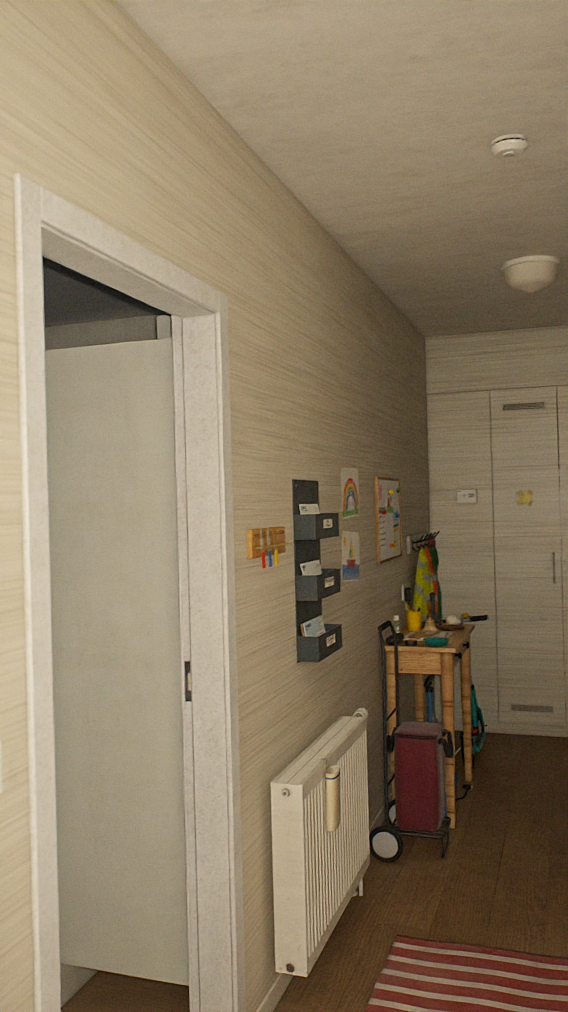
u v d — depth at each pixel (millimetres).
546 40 1989
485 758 4904
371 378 4006
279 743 2637
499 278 4112
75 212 1591
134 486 2434
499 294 4431
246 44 1972
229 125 2378
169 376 2396
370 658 3833
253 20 1876
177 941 2395
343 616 3406
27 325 1440
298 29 1916
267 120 2363
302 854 2431
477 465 5419
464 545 5448
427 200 3023
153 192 1926
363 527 3772
